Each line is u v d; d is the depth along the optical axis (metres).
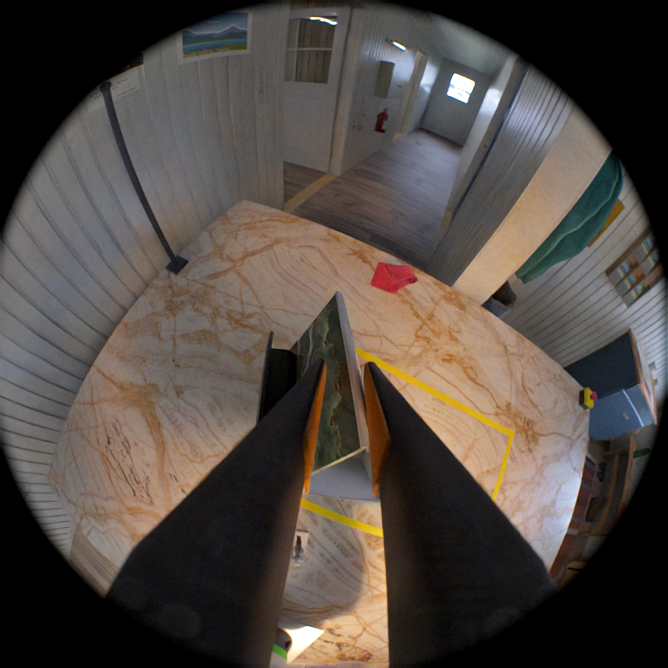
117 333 0.520
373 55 1.030
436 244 1.874
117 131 0.203
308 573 0.344
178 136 0.600
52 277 0.415
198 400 0.485
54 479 0.281
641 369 0.525
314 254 0.693
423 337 0.611
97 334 0.738
